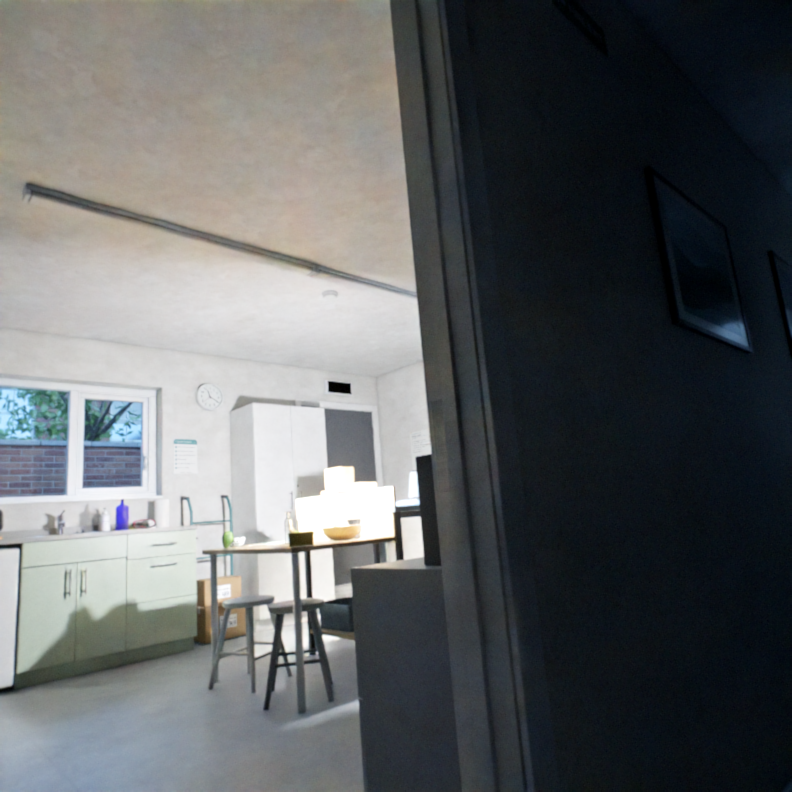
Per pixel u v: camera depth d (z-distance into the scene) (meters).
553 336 1.161
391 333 5.135
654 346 1.501
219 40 1.908
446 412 0.998
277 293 4.037
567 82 1.462
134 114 2.211
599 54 1.655
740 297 2.078
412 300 4.226
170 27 1.844
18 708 3.065
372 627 1.494
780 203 3.014
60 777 2.120
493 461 0.937
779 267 2.629
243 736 2.383
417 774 1.339
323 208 2.987
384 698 1.441
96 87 2.064
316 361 5.836
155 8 1.773
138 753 2.291
